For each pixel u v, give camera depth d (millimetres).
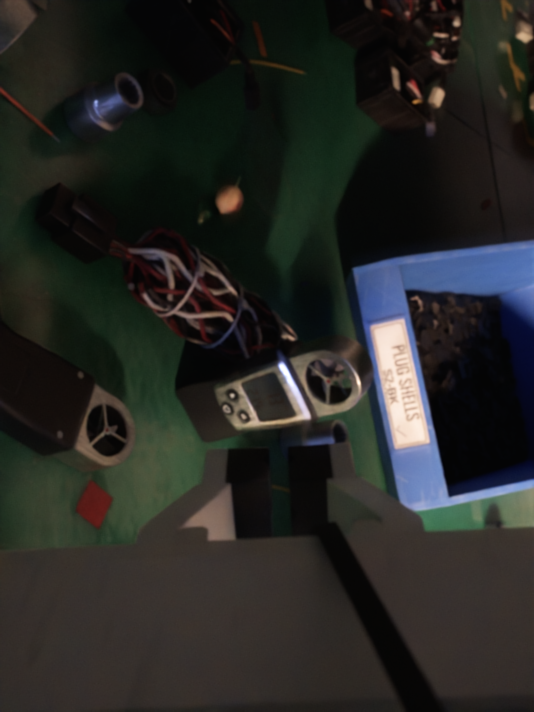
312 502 180
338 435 603
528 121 1225
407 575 133
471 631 122
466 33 1101
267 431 600
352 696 112
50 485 447
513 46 1241
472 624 123
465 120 1036
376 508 164
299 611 127
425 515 753
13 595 134
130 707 113
